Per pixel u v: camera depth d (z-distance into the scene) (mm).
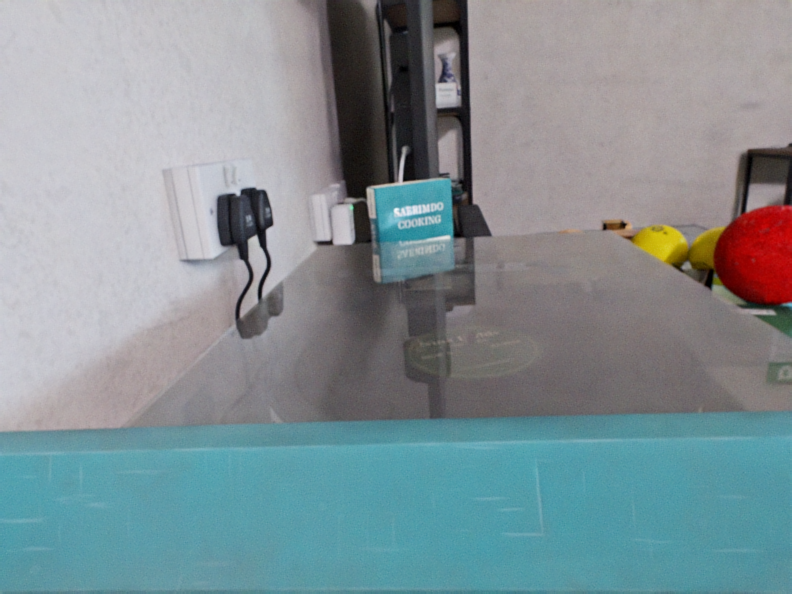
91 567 126
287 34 908
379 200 654
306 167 994
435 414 308
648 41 2572
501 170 2809
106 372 401
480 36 2629
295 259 899
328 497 123
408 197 672
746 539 114
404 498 122
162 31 502
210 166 512
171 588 121
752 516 115
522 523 119
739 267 1136
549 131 2731
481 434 125
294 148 920
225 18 650
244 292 561
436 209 696
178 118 525
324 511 123
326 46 1210
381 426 131
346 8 1488
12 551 129
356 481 123
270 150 794
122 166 431
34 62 344
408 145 1013
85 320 380
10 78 325
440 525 120
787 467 115
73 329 368
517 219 2878
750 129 2649
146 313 456
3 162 317
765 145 2665
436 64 2684
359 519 122
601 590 113
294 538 123
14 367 318
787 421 121
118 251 421
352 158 1484
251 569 122
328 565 121
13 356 318
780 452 115
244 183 596
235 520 125
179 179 490
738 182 2727
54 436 138
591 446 119
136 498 128
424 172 928
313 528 123
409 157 1019
